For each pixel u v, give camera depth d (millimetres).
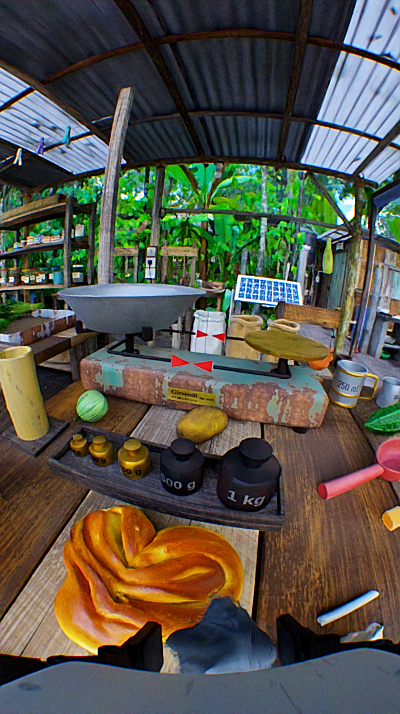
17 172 1546
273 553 176
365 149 1080
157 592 107
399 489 231
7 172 1473
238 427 372
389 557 145
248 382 357
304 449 324
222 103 952
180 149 1600
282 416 348
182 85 787
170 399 374
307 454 314
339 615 99
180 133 1341
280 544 185
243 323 1657
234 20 281
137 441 247
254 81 714
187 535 154
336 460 299
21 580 110
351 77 470
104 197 510
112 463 261
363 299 1713
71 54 385
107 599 96
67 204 1485
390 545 158
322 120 924
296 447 329
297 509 225
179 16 263
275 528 196
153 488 235
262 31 322
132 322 326
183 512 210
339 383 439
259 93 808
